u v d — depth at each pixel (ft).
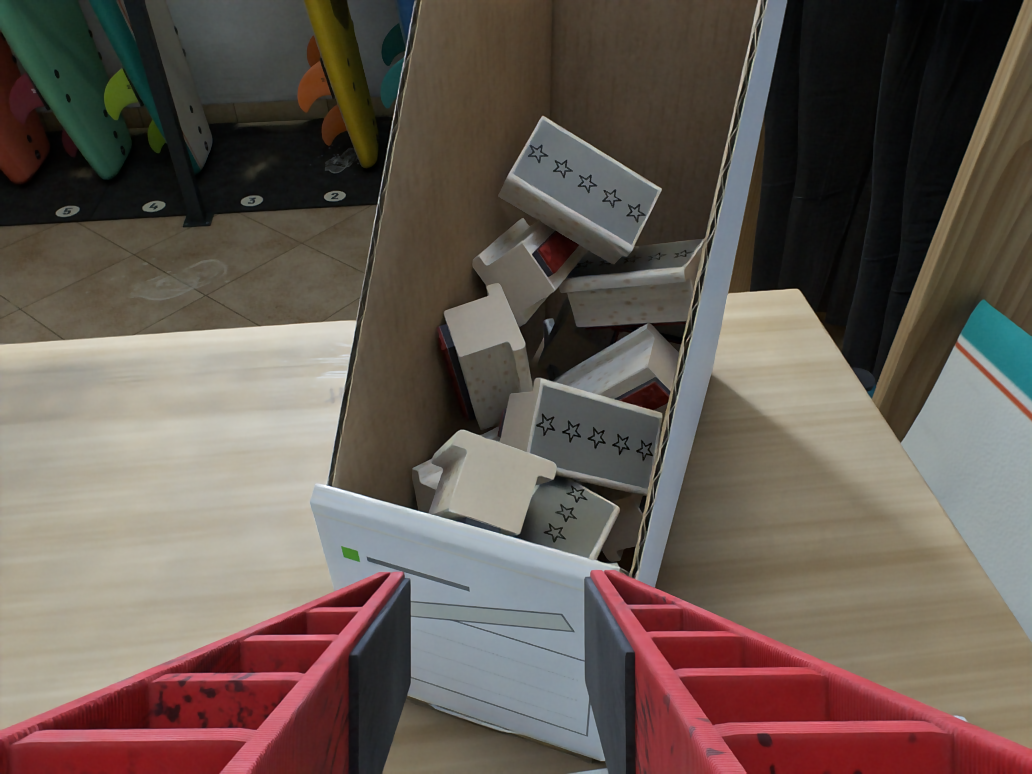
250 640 0.286
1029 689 1.105
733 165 0.780
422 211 0.956
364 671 0.286
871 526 1.315
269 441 1.461
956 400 3.028
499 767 1.026
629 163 1.374
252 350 1.656
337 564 0.924
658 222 1.426
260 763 0.178
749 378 1.590
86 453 1.438
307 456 1.433
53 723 0.204
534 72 1.238
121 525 1.317
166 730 0.197
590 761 1.030
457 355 1.084
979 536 2.825
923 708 0.207
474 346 1.059
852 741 0.194
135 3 6.631
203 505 1.349
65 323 6.747
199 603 1.207
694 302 0.769
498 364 1.094
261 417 1.508
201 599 1.212
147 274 7.295
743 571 1.250
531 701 0.978
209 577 1.242
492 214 1.196
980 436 2.887
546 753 1.040
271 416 1.510
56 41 7.625
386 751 0.337
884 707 0.217
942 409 3.092
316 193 8.367
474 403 1.152
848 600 1.211
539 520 1.009
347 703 0.273
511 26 1.102
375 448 0.975
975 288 3.105
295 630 0.323
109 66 9.141
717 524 1.318
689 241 1.190
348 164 8.859
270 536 1.300
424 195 0.951
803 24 4.474
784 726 0.198
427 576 0.876
